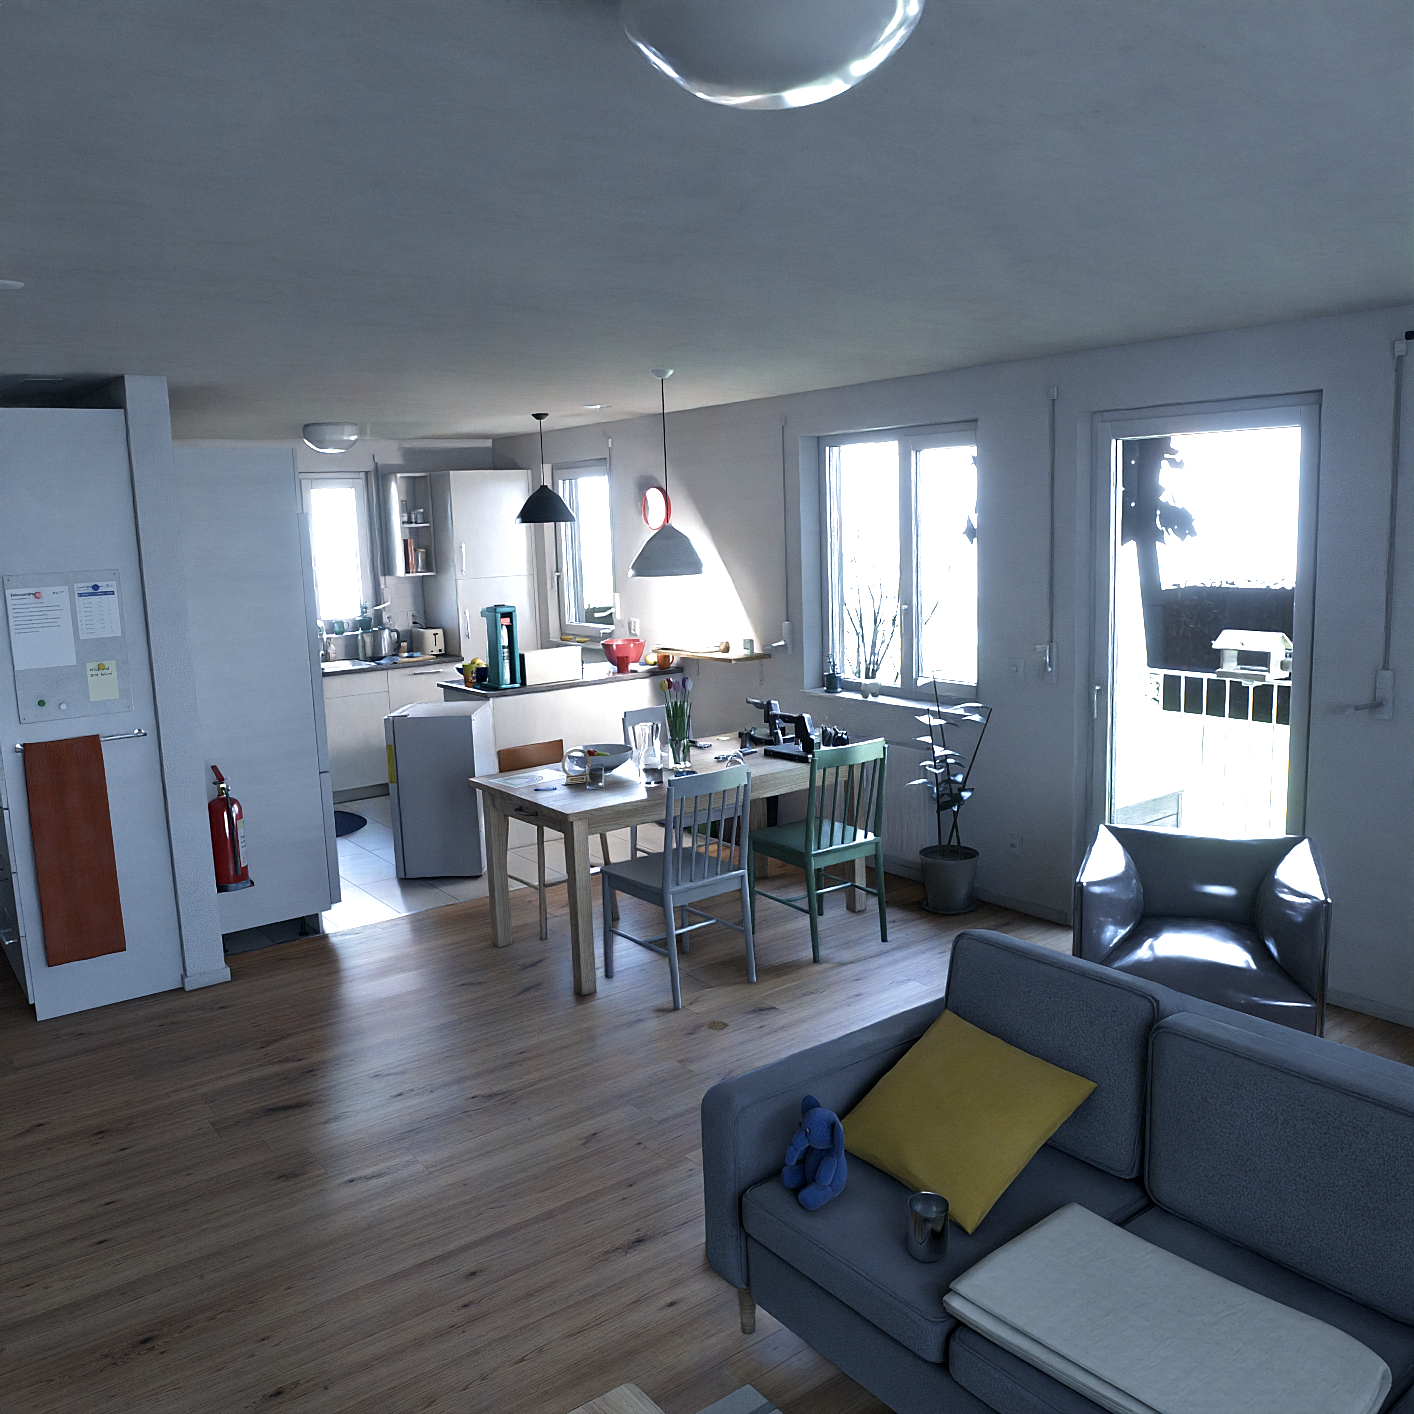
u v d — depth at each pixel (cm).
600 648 802.0
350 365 448.8
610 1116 370.6
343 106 169.6
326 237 247.3
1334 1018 418.2
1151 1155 235.2
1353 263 310.6
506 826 550.2
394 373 478.5
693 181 216.5
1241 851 387.7
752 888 523.1
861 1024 430.5
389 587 859.8
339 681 786.6
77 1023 452.8
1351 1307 205.4
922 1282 217.3
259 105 167.4
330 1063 413.3
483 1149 353.3
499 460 890.4
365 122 176.9
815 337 421.9
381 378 493.1
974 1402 205.4
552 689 680.0
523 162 200.8
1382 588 400.1
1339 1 142.8
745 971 484.5
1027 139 197.0
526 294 320.7
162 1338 272.3
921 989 459.7
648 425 731.8
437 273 288.6
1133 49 157.8
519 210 232.3
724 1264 260.4
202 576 499.4
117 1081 403.6
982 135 194.3
